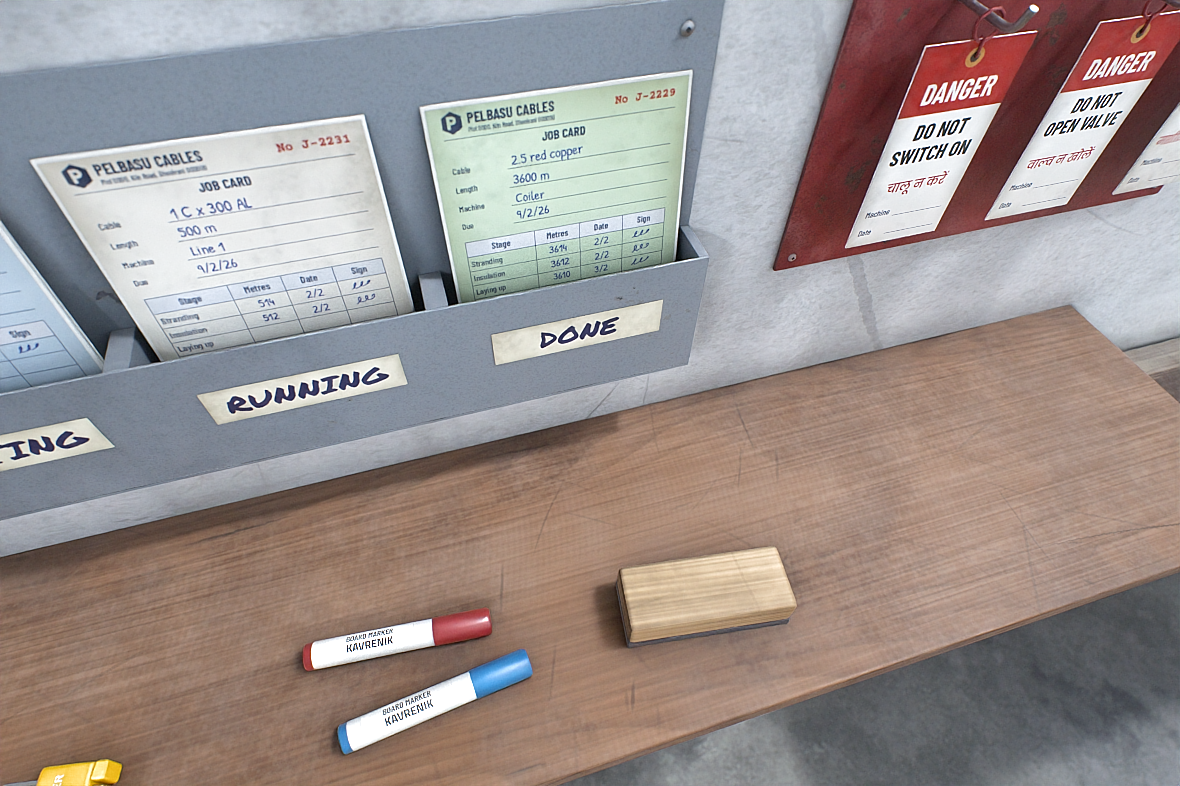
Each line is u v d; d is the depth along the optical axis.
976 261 0.587
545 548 0.515
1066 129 0.445
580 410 0.584
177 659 0.459
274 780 0.414
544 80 0.345
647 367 0.501
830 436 0.585
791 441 0.581
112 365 0.366
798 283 0.538
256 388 0.401
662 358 0.498
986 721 1.339
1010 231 0.568
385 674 0.454
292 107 0.319
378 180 0.355
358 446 0.532
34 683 0.449
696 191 0.434
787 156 0.434
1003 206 0.487
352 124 0.331
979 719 1.341
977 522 0.532
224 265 0.362
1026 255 0.603
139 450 0.413
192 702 0.442
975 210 0.527
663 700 0.445
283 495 0.542
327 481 0.551
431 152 0.353
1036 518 0.535
